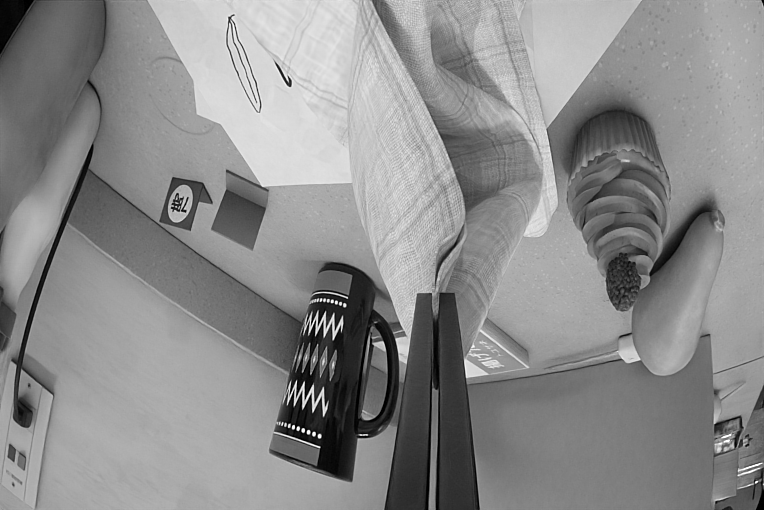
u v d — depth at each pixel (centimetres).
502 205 16.0
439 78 14.5
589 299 31.7
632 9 13.0
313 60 19.0
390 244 13.4
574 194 18.6
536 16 15.3
